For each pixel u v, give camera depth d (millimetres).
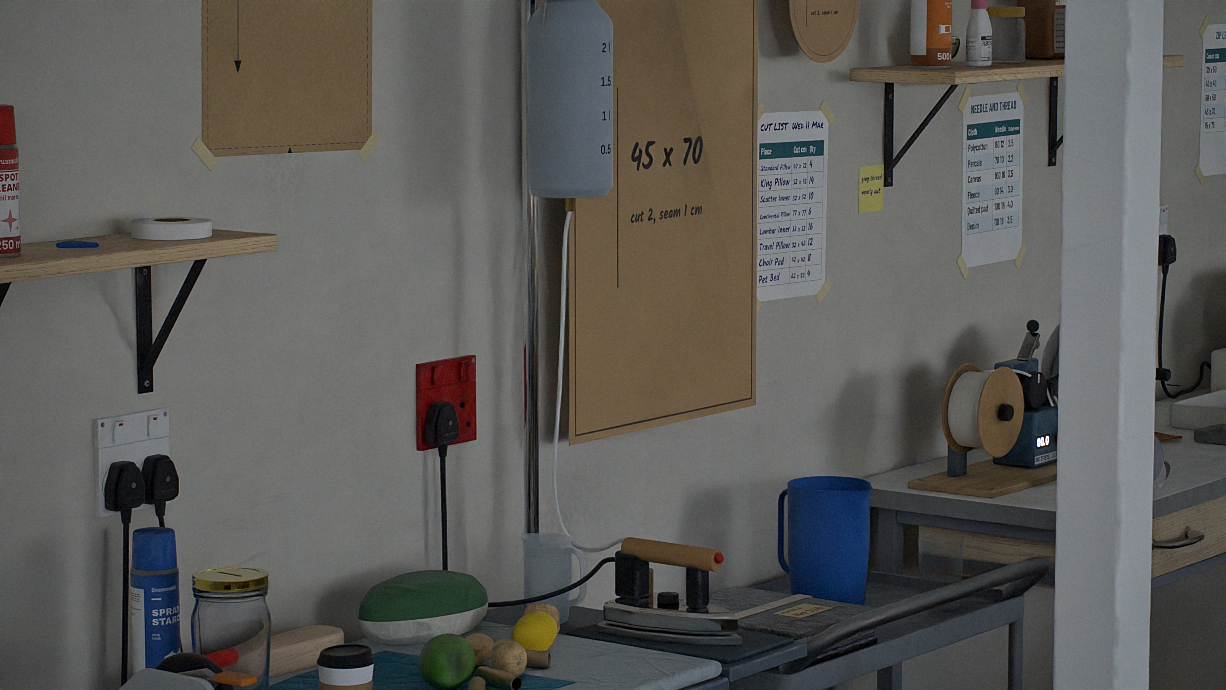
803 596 4640
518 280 4402
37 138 3652
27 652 3704
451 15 4238
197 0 3845
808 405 5033
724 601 4616
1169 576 5148
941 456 5386
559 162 4158
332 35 4046
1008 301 5531
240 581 3614
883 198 5167
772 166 4892
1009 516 4923
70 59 3684
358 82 4094
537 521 4316
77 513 3751
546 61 4148
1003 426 5065
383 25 4127
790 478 5008
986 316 5473
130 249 3580
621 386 4502
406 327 4214
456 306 4296
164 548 3684
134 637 3702
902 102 5191
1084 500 1681
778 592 4921
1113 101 1645
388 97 4147
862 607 4574
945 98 5085
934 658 5422
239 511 3979
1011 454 5198
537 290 4275
